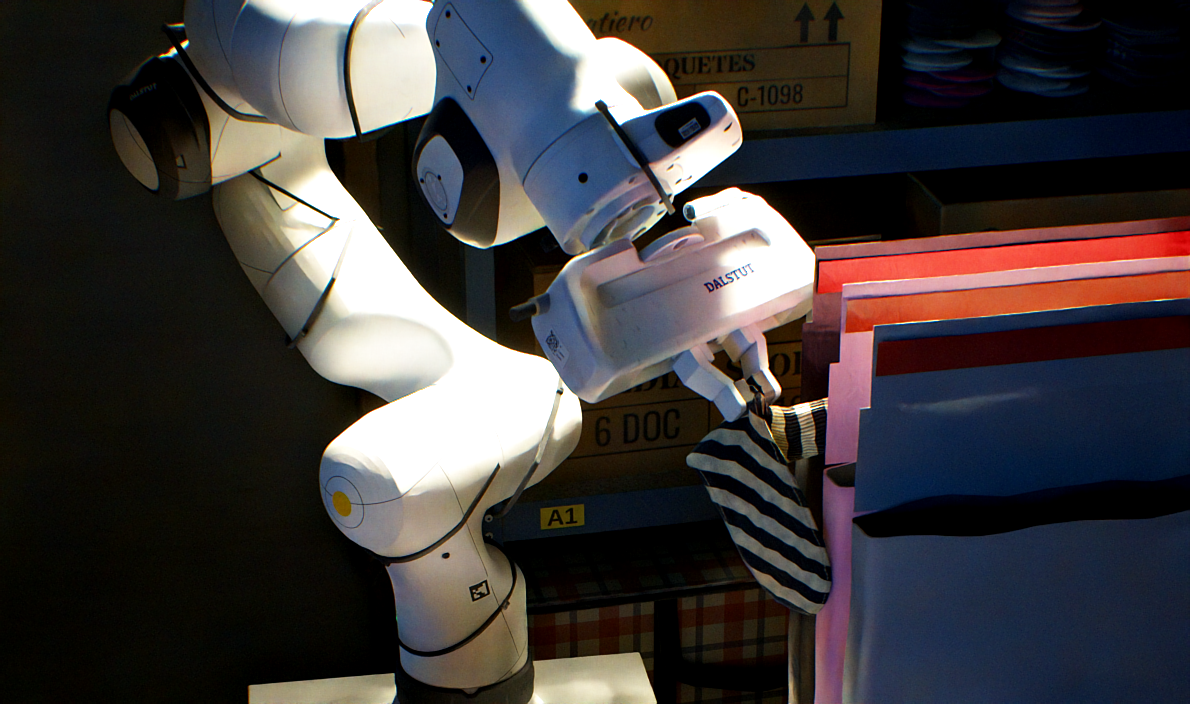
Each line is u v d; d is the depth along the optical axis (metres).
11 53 2.473
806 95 2.248
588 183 1.261
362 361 1.721
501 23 1.276
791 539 1.276
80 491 2.751
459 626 1.754
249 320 2.690
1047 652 1.238
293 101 1.504
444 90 1.336
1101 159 2.532
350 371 1.731
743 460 1.283
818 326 1.310
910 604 1.207
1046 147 2.303
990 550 1.198
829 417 1.265
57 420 2.699
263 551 2.848
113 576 2.818
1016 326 1.188
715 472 1.288
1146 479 1.255
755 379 1.276
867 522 1.220
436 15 1.302
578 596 2.486
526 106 1.275
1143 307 1.201
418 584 1.730
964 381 1.198
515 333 2.425
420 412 1.670
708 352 1.266
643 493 2.400
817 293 1.297
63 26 2.471
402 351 1.727
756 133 2.248
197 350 2.694
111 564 2.810
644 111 1.291
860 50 2.235
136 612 2.851
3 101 2.497
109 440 2.726
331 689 2.061
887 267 1.298
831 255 1.288
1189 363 1.224
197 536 2.817
